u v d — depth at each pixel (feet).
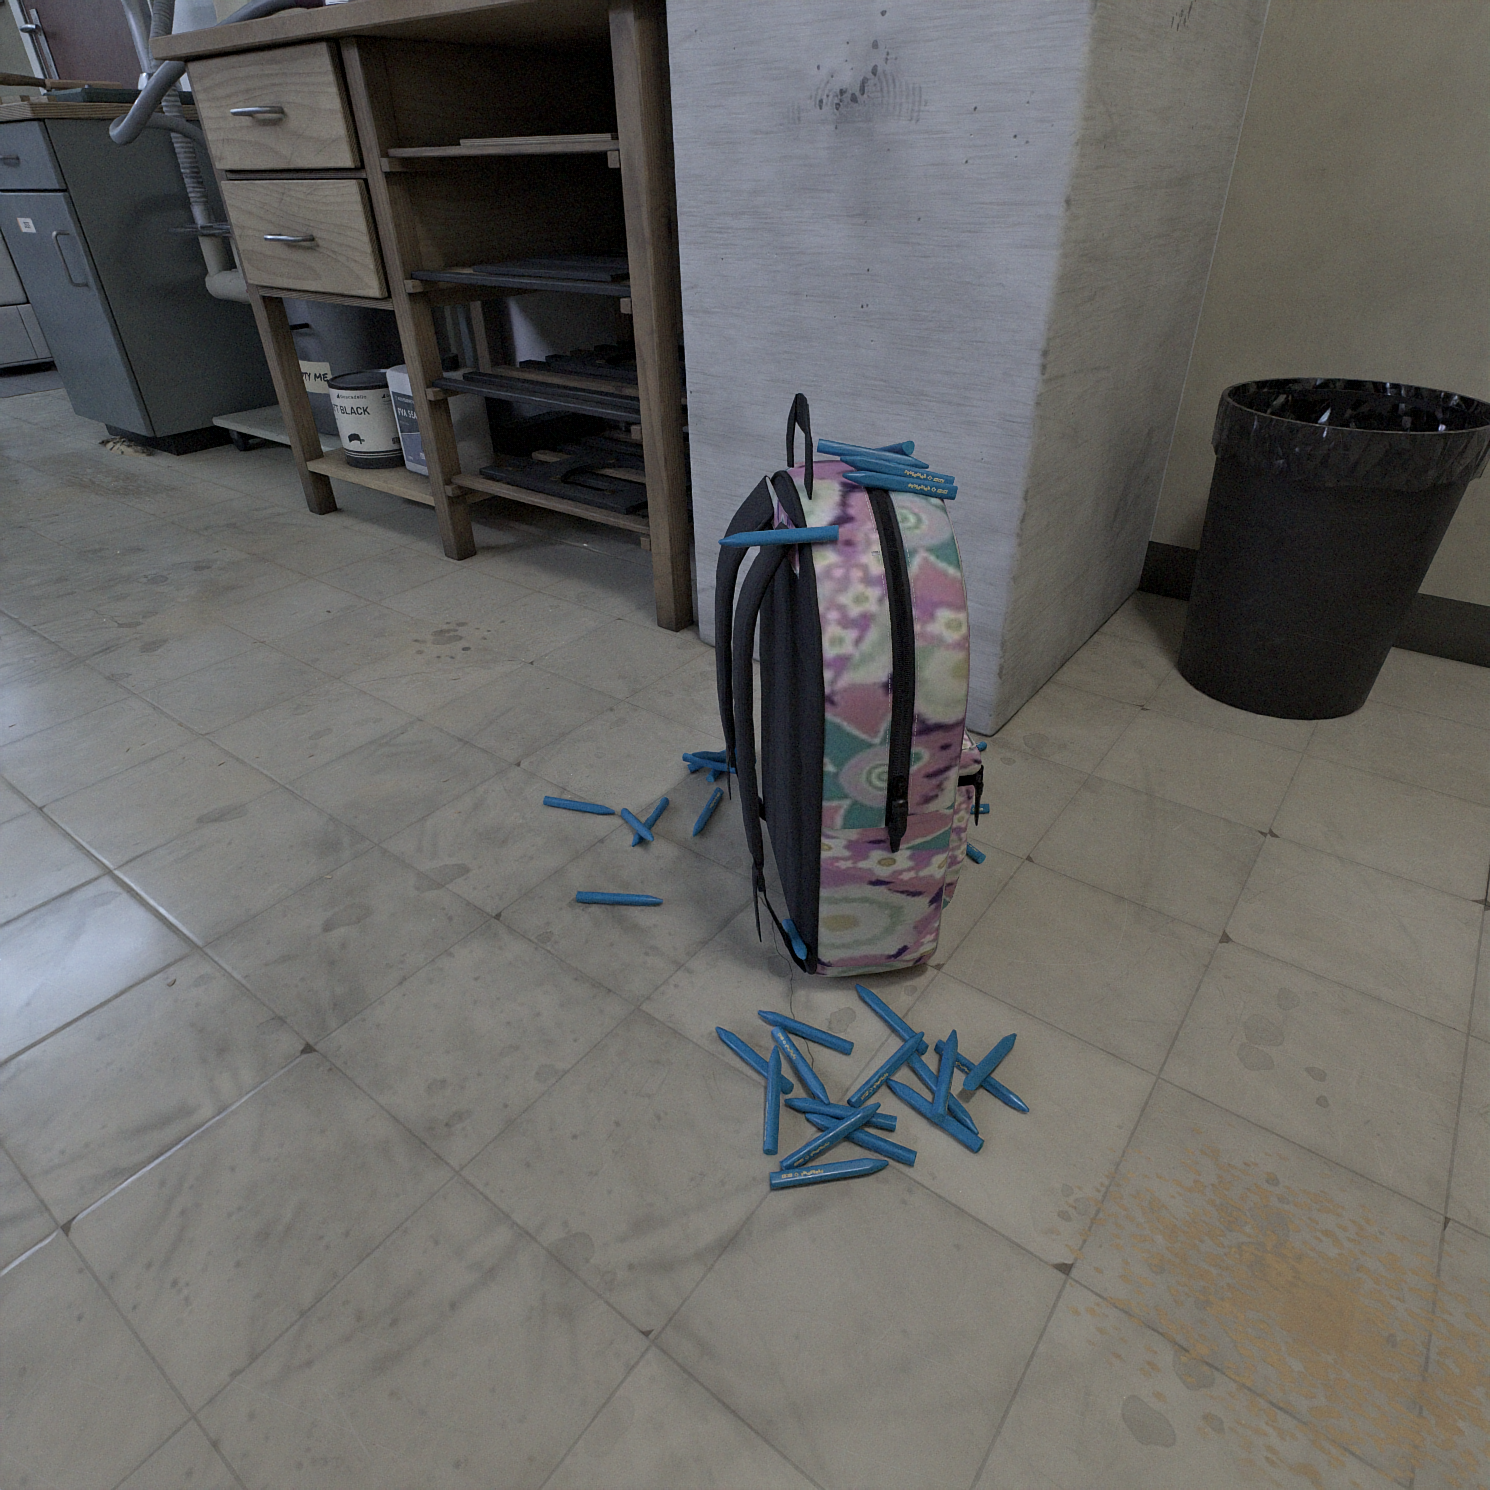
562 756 3.904
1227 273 4.345
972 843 3.361
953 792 2.424
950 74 2.917
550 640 4.851
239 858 3.368
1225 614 4.004
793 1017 2.698
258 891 3.212
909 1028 2.610
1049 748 3.885
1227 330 4.445
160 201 7.381
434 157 4.839
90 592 5.522
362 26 4.191
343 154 4.740
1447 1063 2.521
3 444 8.575
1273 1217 2.168
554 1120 2.423
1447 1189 2.218
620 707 4.244
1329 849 3.295
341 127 4.661
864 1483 1.749
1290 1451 1.779
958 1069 2.534
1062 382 3.298
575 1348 1.957
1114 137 2.994
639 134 3.719
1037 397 3.200
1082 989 2.767
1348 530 3.541
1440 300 3.932
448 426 5.473
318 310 6.899
